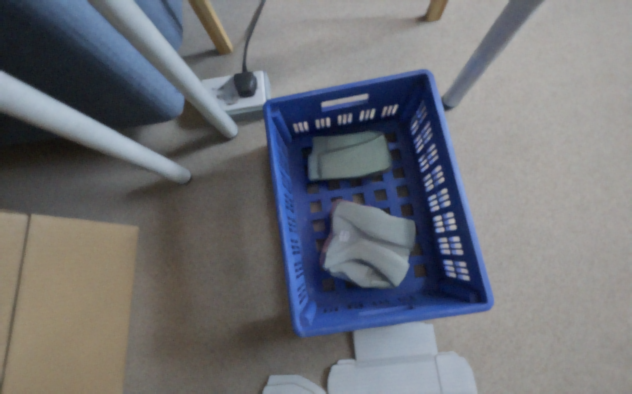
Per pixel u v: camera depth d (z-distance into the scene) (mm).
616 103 590
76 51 372
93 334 508
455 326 542
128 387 576
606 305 525
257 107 620
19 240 395
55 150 693
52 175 681
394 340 539
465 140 605
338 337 557
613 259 538
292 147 625
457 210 436
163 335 589
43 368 422
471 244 409
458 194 423
